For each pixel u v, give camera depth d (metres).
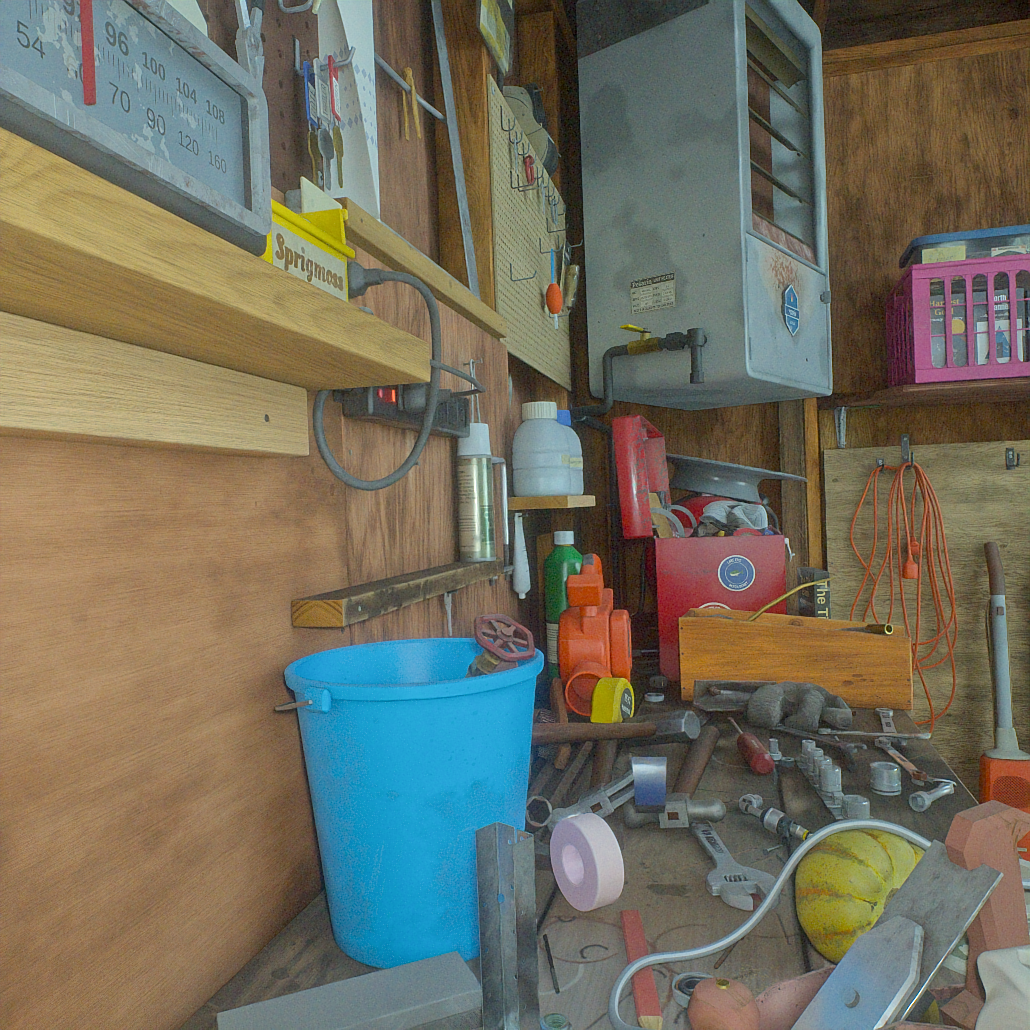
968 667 2.219
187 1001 0.541
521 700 0.607
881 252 2.262
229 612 0.600
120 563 0.495
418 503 0.967
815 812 0.847
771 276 1.793
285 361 0.529
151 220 0.333
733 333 1.676
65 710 0.451
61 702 0.449
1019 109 2.176
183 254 0.352
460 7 1.349
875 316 2.268
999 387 1.953
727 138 1.671
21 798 0.422
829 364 2.050
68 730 0.453
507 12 1.866
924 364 1.935
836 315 2.292
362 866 0.579
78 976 0.454
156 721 0.521
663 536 1.572
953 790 0.884
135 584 0.507
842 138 2.280
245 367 0.545
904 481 2.248
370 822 0.572
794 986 0.489
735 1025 0.429
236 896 0.597
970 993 0.494
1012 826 0.484
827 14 2.129
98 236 0.304
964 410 2.309
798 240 1.964
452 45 1.353
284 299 0.431
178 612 0.545
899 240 2.251
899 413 2.349
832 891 0.538
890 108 2.250
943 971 0.559
